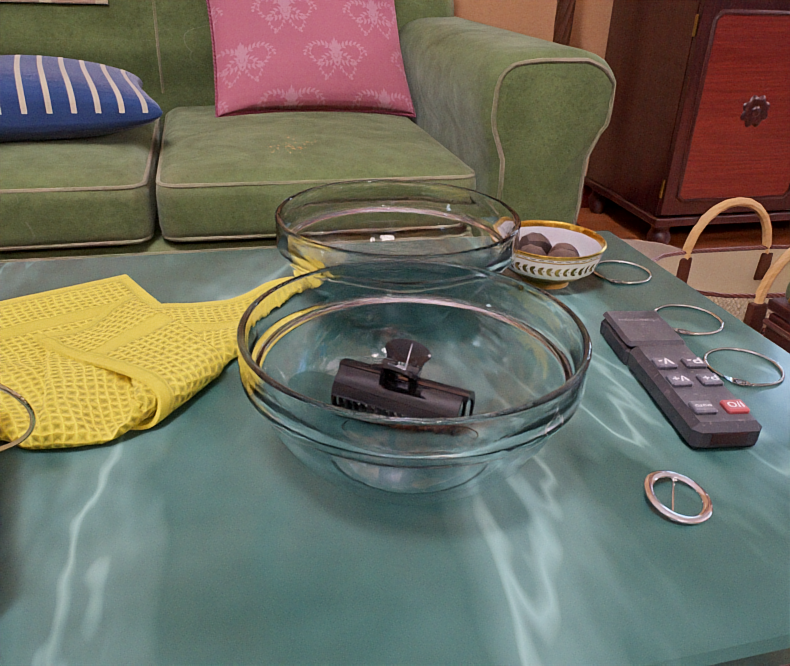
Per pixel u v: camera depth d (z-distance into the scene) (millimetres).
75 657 319
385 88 1539
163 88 1623
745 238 2201
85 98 1180
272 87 1462
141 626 335
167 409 471
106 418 465
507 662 325
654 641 338
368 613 346
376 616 345
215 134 1326
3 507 401
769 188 2032
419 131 1448
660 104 1941
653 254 1803
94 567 365
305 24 1472
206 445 458
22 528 387
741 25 1792
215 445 458
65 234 1110
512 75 1160
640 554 387
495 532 398
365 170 1201
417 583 364
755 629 346
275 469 439
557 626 343
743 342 612
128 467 436
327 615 344
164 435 466
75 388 474
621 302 676
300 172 1175
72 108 1177
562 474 445
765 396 536
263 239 1222
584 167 1265
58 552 373
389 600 353
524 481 438
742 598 363
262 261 732
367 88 1524
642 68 2008
